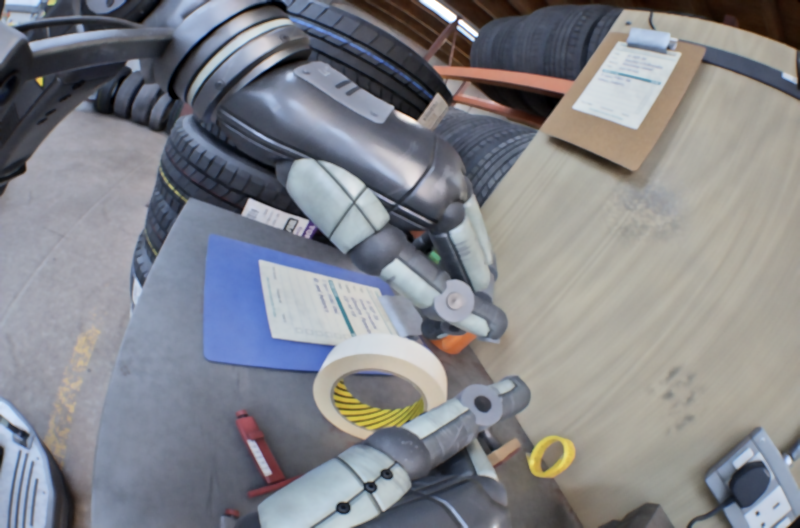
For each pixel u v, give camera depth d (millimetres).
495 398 105
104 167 1758
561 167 512
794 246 165
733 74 227
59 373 692
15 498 197
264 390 267
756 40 160
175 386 214
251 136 103
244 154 555
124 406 169
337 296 467
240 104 97
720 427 200
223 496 163
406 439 83
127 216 1568
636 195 383
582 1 1139
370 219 111
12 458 265
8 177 118
